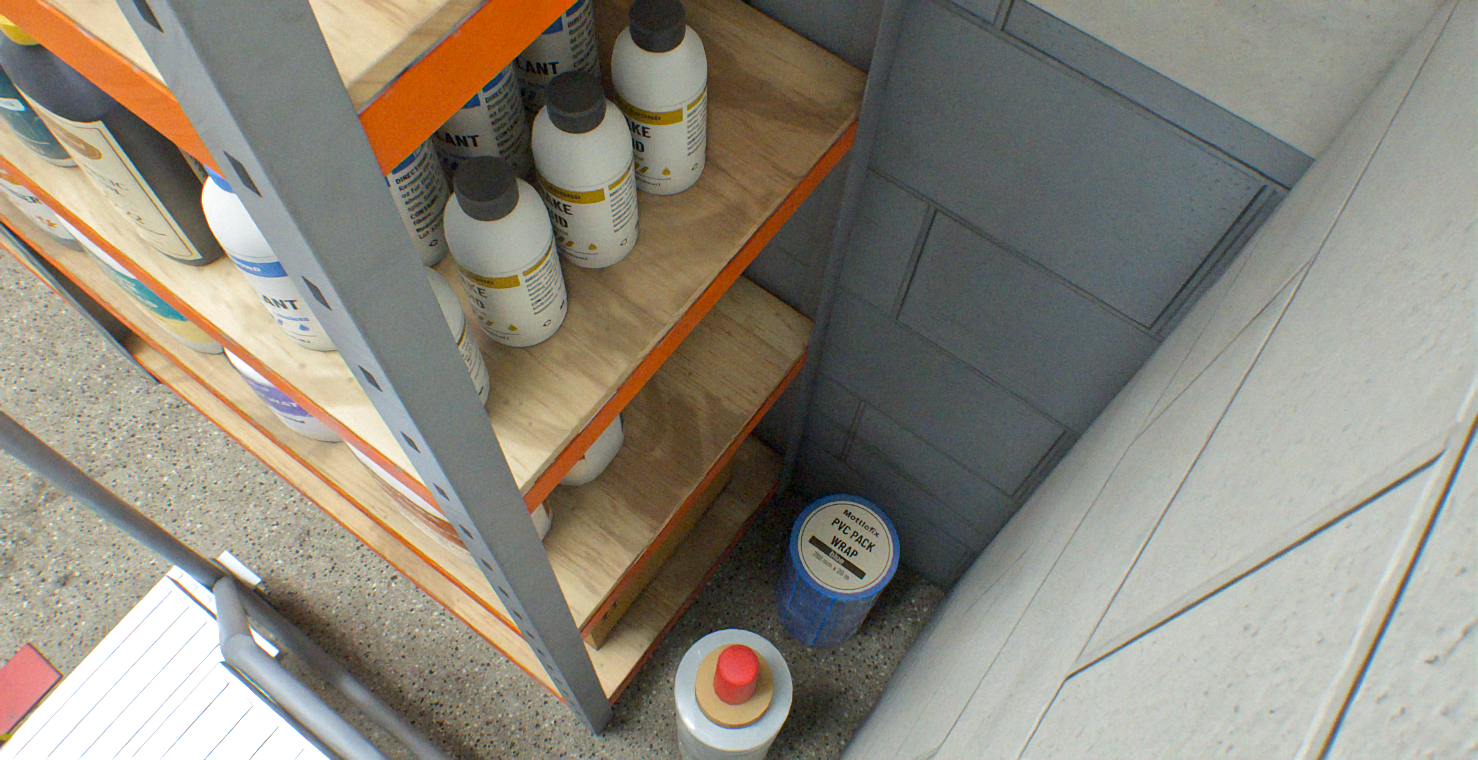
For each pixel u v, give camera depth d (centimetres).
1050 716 33.4
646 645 146.2
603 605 107.4
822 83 83.5
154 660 103.6
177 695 102.3
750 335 119.2
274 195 34.3
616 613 141.5
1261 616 20.8
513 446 70.1
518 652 145.3
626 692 153.2
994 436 115.8
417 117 38.0
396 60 35.7
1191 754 19.5
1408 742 12.6
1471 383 18.0
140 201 67.6
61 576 157.6
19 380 170.5
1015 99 77.2
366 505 109.7
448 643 155.4
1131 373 92.8
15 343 173.3
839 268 107.6
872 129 87.9
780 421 149.2
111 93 39.2
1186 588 27.8
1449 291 22.4
